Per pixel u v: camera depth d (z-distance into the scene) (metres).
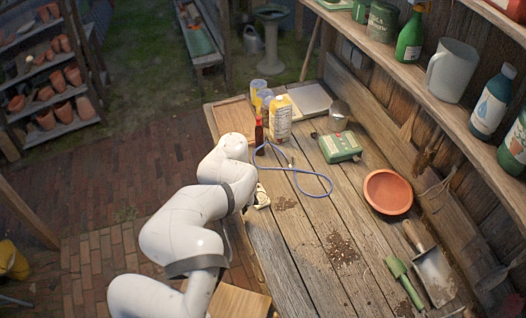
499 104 0.485
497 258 0.701
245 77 3.046
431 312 0.764
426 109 0.655
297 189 1.085
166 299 0.411
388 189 1.069
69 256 1.736
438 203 0.924
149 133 2.532
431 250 0.873
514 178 0.496
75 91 2.198
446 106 0.642
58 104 2.370
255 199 0.889
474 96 0.682
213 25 2.515
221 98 2.825
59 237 1.800
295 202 1.047
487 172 0.509
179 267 0.424
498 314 0.617
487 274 0.668
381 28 0.799
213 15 2.393
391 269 0.846
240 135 0.741
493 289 0.689
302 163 1.163
